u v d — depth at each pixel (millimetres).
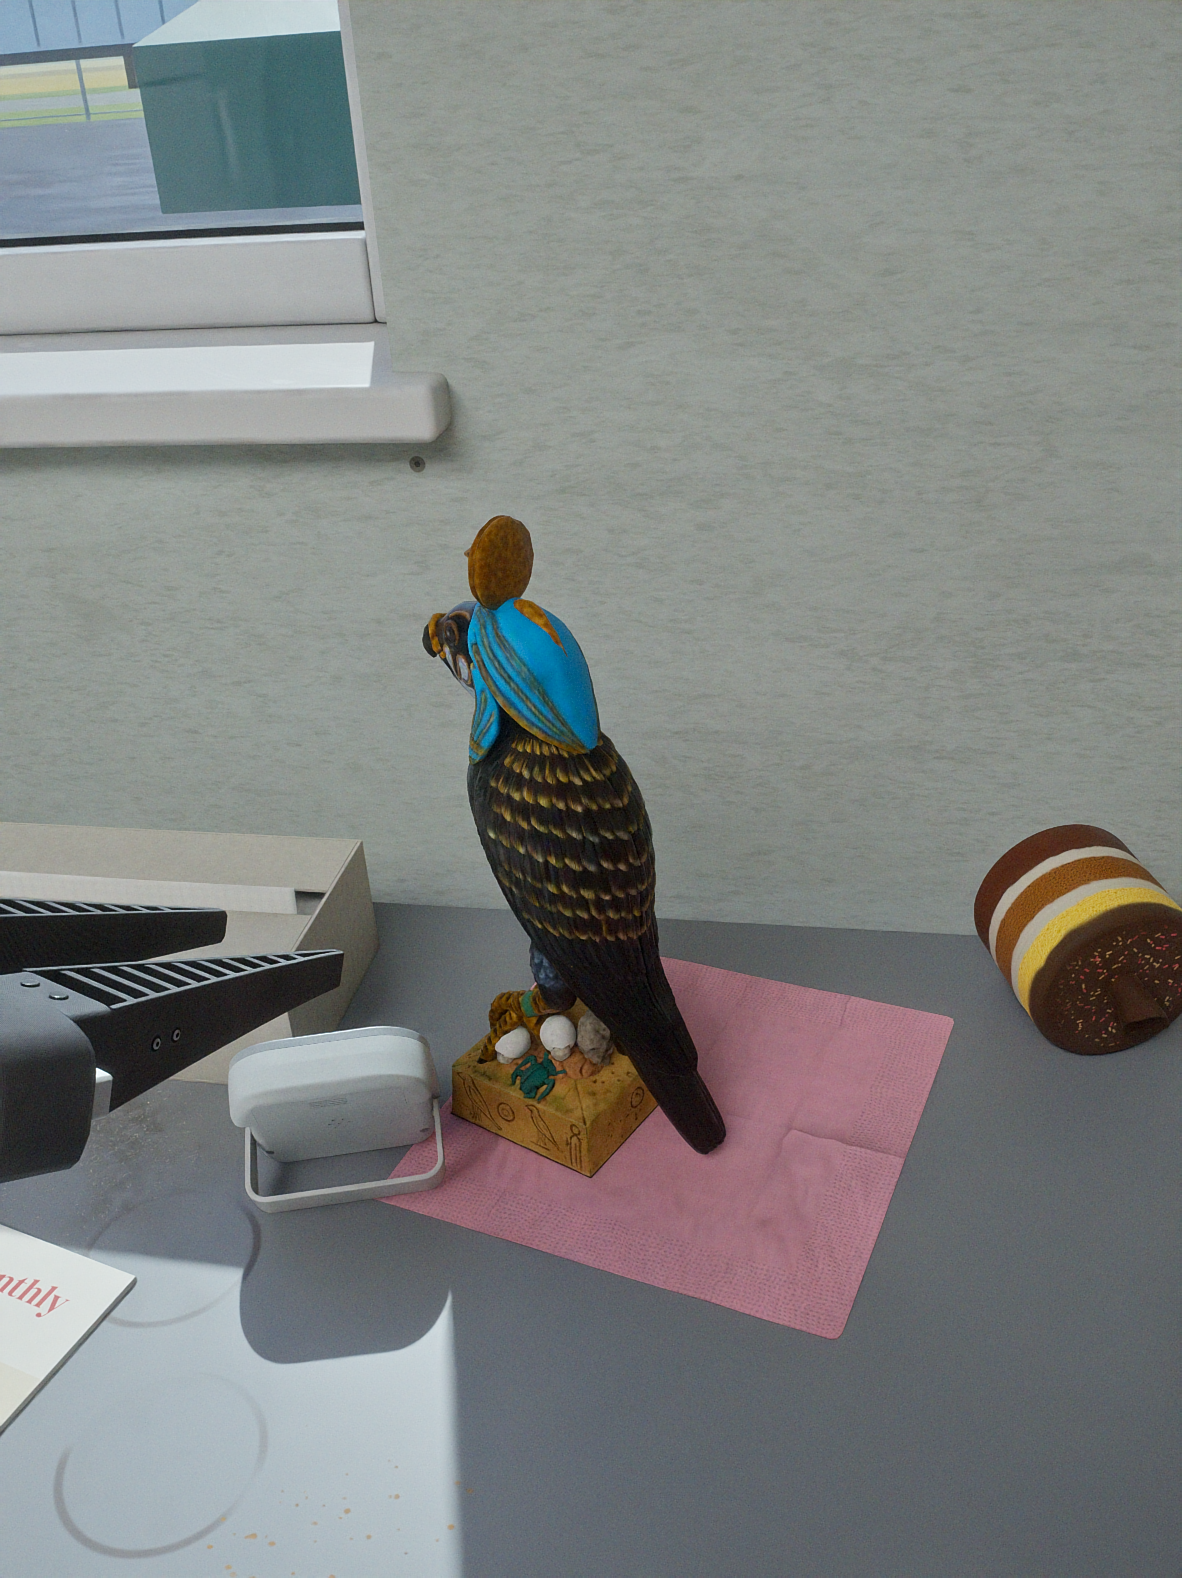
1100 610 721
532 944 597
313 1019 686
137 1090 341
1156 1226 575
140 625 826
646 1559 464
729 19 616
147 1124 663
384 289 703
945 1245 574
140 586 813
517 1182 617
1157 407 666
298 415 713
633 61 631
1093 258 638
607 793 556
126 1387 534
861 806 802
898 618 742
